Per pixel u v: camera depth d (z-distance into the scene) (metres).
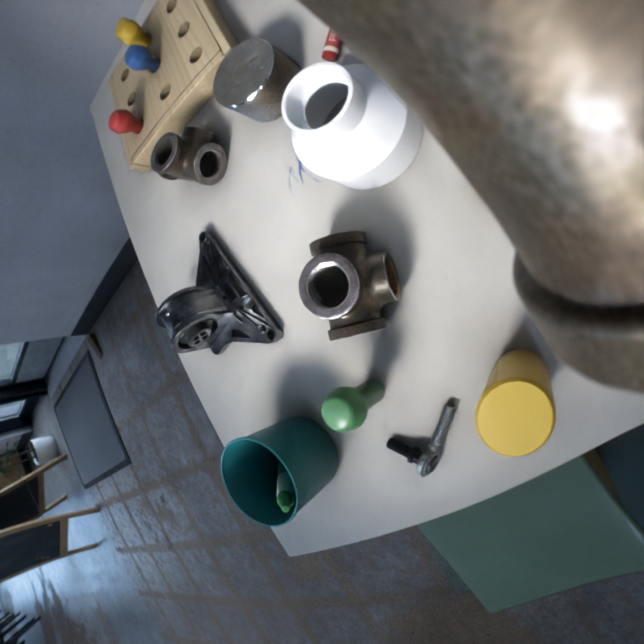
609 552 0.381
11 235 0.826
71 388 1.828
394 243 0.291
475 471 0.271
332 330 0.278
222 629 1.372
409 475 0.301
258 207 0.358
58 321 1.373
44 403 2.213
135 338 1.378
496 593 0.465
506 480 0.257
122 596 1.989
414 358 0.291
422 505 0.297
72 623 2.832
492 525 0.468
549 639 0.667
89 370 1.649
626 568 0.372
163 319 0.352
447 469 0.283
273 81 0.287
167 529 1.455
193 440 1.245
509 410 0.174
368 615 0.935
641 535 0.362
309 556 1.027
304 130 0.229
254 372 0.380
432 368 0.284
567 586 0.410
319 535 0.359
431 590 0.821
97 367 1.604
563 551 0.411
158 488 1.433
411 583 0.851
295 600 1.088
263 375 0.374
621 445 0.575
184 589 1.486
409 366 0.294
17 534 1.566
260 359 0.374
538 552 0.430
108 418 1.590
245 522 1.158
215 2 0.371
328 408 0.257
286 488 0.285
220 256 0.388
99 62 0.572
